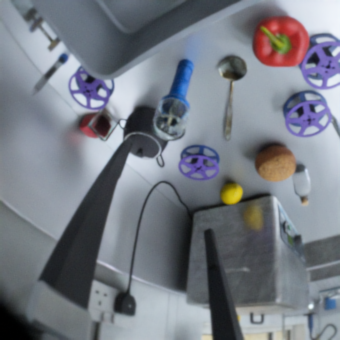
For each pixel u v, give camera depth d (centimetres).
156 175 65.2
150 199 66.1
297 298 59.0
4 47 34.0
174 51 40.6
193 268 61.3
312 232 89.9
